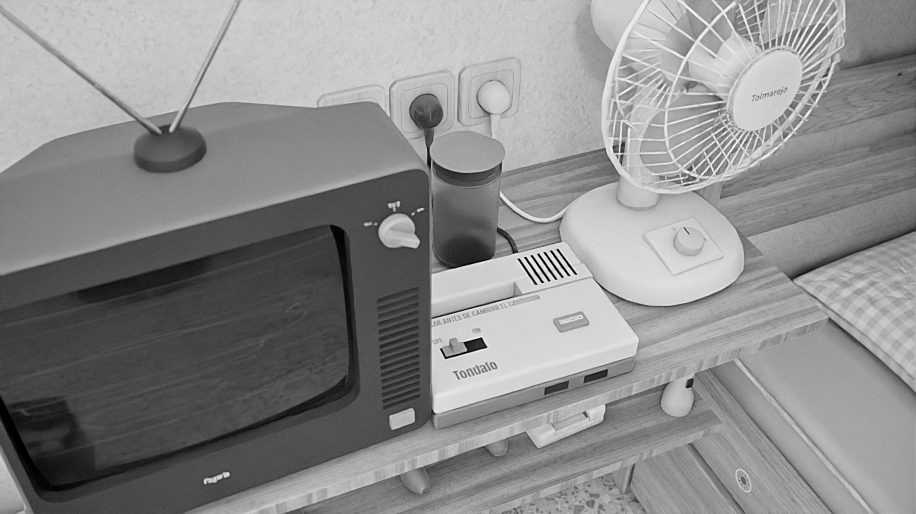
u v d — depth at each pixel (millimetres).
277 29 992
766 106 878
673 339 1009
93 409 701
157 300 667
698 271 1045
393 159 694
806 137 1471
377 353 800
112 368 684
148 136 682
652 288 1032
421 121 1102
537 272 1008
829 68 1392
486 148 1023
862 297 1380
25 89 919
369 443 871
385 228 706
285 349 753
